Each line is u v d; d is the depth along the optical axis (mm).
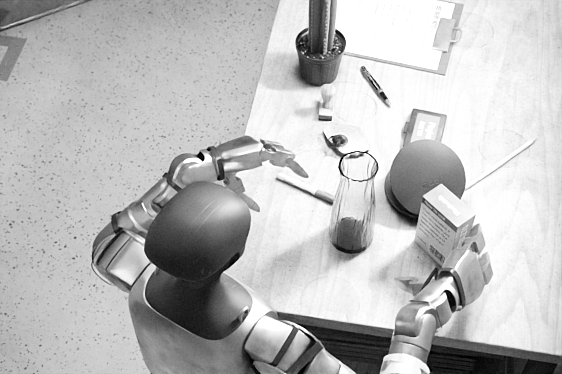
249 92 3180
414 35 2110
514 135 1954
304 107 1985
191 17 3381
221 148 1623
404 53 2077
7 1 3245
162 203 1594
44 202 2897
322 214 1827
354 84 2026
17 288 2720
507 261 1774
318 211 1830
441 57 2074
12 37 3299
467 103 2002
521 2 2186
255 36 3334
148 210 1604
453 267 1560
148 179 2958
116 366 2585
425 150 1811
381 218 1824
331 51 1971
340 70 2049
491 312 1710
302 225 1810
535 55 2089
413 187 1796
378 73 2047
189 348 1395
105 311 2683
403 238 1799
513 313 1710
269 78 2030
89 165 2984
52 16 3365
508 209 1844
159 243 1245
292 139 1934
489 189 1871
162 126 3084
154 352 1483
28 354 2600
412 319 1481
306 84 2023
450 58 2078
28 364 2583
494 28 2135
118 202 2904
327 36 1930
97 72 3215
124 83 3189
